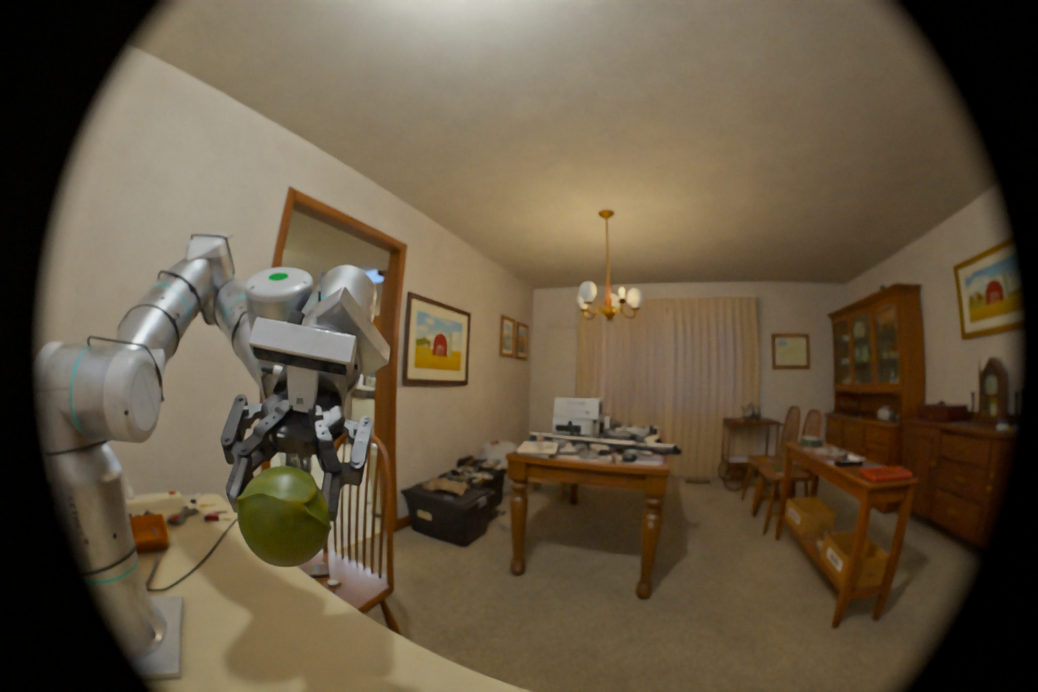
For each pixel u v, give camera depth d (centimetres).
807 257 275.5
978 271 98.7
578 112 145.4
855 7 46.1
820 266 290.4
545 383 480.8
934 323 159.0
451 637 121.8
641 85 121.9
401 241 237.8
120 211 64.2
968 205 97.8
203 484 103.3
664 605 144.2
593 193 224.9
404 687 32.1
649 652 110.4
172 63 64.4
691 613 133.5
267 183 133.5
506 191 227.9
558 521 269.1
